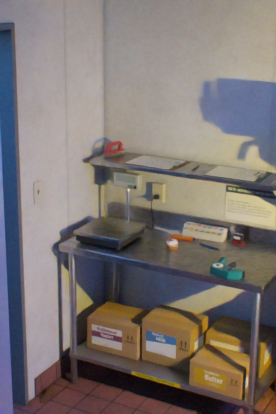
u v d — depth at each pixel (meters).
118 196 4.662
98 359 4.347
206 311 4.564
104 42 4.439
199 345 4.265
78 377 4.542
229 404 4.273
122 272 4.791
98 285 4.812
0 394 2.582
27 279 4.099
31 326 4.199
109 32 4.407
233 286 3.746
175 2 4.163
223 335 4.214
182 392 4.389
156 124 4.409
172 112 4.340
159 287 4.685
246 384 3.995
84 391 4.392
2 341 2.548
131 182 4.341
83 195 4.490
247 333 4.240
